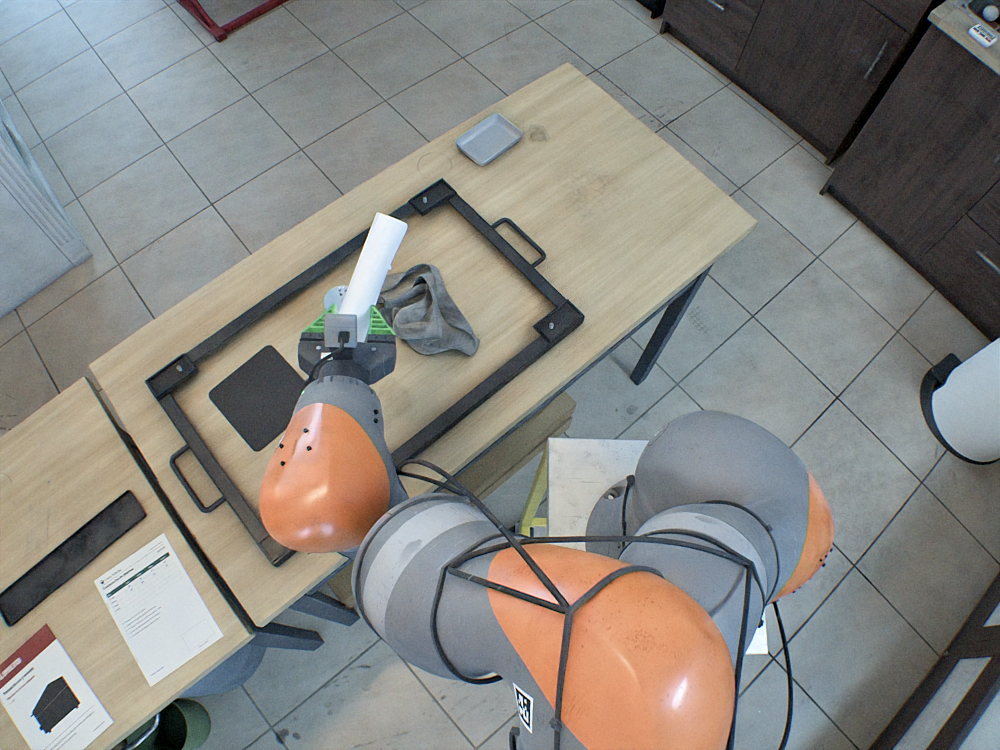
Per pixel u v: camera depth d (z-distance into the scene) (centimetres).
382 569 52.8
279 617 187.2
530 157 145.7
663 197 143.2
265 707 177.1
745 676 186.6
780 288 239.7
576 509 114.5
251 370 122.6
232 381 121.6
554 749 38.6
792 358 228.6
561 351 127.4
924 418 222.0
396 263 133.3
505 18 289.6
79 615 105.3
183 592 108.2
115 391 119.7
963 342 235.2
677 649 37.7
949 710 158.1
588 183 143.6
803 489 71.8
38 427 118.0
